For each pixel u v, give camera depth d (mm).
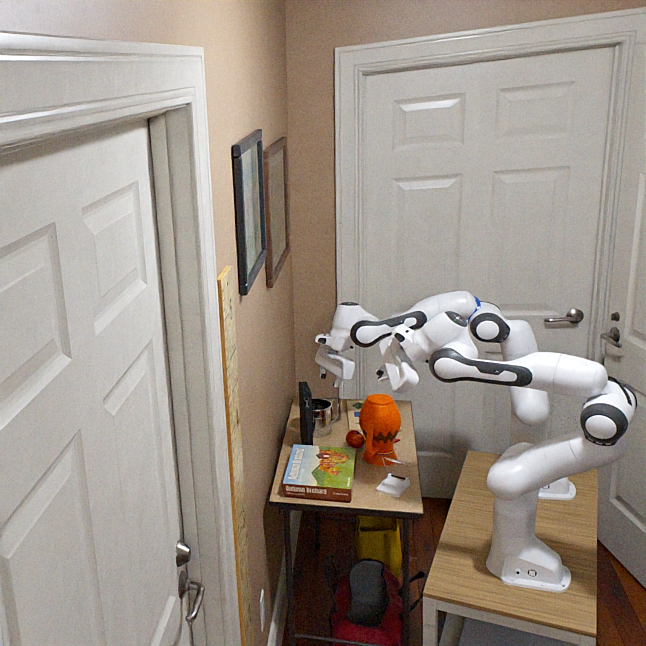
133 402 1529
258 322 2605
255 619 2496
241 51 2262
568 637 2207
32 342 1076
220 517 1885
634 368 3060
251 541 2432
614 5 2986
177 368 1776
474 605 2317
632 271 3030
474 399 3675
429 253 3539
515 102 3256
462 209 3439
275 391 3046
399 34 3233
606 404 2070
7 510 997
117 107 1133
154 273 1669
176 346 1760
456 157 3383
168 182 1648
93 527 1302
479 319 2698
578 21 3022
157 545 1695
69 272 1201
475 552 2551
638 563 3152
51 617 1140
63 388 1177
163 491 1752
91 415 1294
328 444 2990
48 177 1124
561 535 2596
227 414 1989
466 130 3340
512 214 3387
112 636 1395
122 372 1454
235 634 2045
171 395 1807
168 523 1780
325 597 3262
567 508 2740
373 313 3697
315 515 3535
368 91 3410
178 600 1862
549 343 3499
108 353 1377
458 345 2297
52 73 893
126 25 1215
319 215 3552
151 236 1646
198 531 1906
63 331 1191
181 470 1855
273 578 2942
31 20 879
